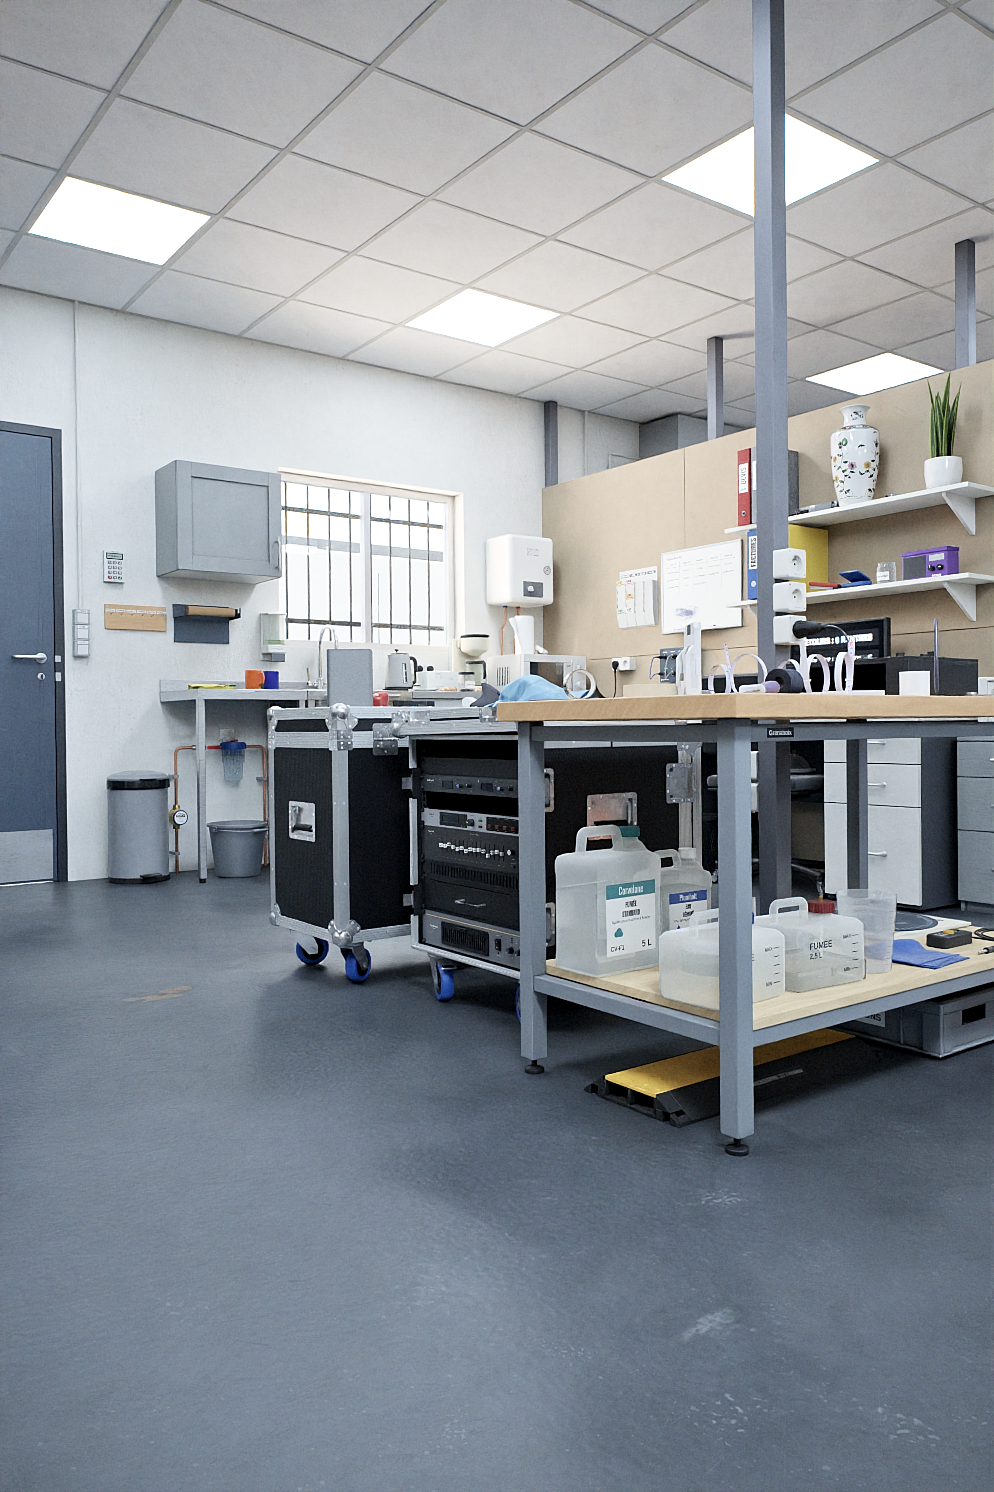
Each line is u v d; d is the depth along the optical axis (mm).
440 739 2768
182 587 5499
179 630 5478
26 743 5064
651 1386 1176
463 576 6525
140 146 3813
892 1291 1367
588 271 4902
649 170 4015
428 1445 1083
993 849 3993
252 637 5722
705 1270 1424
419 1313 1327
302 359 5891
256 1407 1146
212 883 5047
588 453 7104
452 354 5976
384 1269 1435
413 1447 1080
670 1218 1575
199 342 5550
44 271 4842
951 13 3142
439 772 2821
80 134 3733
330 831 2975
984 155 3933
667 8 3108
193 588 5533
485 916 2664
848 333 5718
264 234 4502
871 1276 1404
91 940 3707
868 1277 1402
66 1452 1078
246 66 3359
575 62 3356
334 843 2955
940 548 4491
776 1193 1655
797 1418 1119
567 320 5493
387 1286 1392
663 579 6013
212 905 4417
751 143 3835
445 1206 1622
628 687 2006
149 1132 1933
